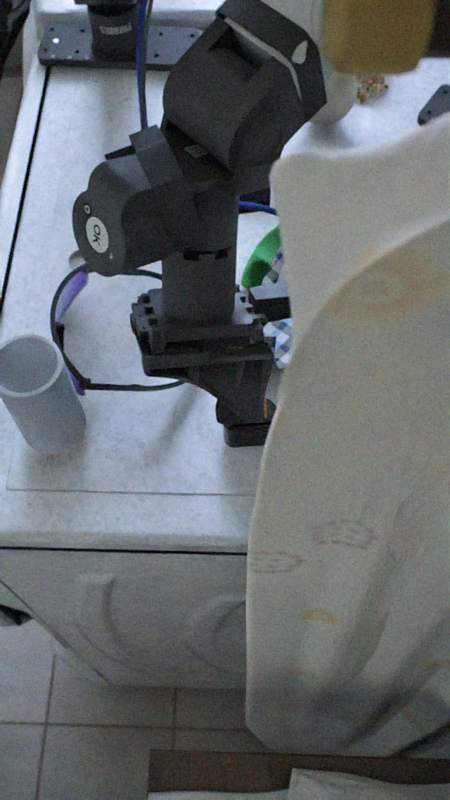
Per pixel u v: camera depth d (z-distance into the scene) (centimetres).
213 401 73.2
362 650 72.5
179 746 147.9
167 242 50.8
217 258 55.3
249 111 46.3
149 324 58.1
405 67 23.6
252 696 89.1
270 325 75.6
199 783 77.4
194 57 48.3
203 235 51.6
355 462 38.4
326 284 28.0
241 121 46.4
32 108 92.0
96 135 89.7
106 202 47.8
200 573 76.0
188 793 76.8
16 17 52.4
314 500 42.2
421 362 30.6
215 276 55.8
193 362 57.2
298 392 32.8
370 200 26.2
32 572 77.7
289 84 47.2
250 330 57.9
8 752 148.0
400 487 40.2
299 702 94.9
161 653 117.5
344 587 54.9
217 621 93.9
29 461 70.7
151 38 95.8
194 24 100.1
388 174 25.8
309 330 28.6
